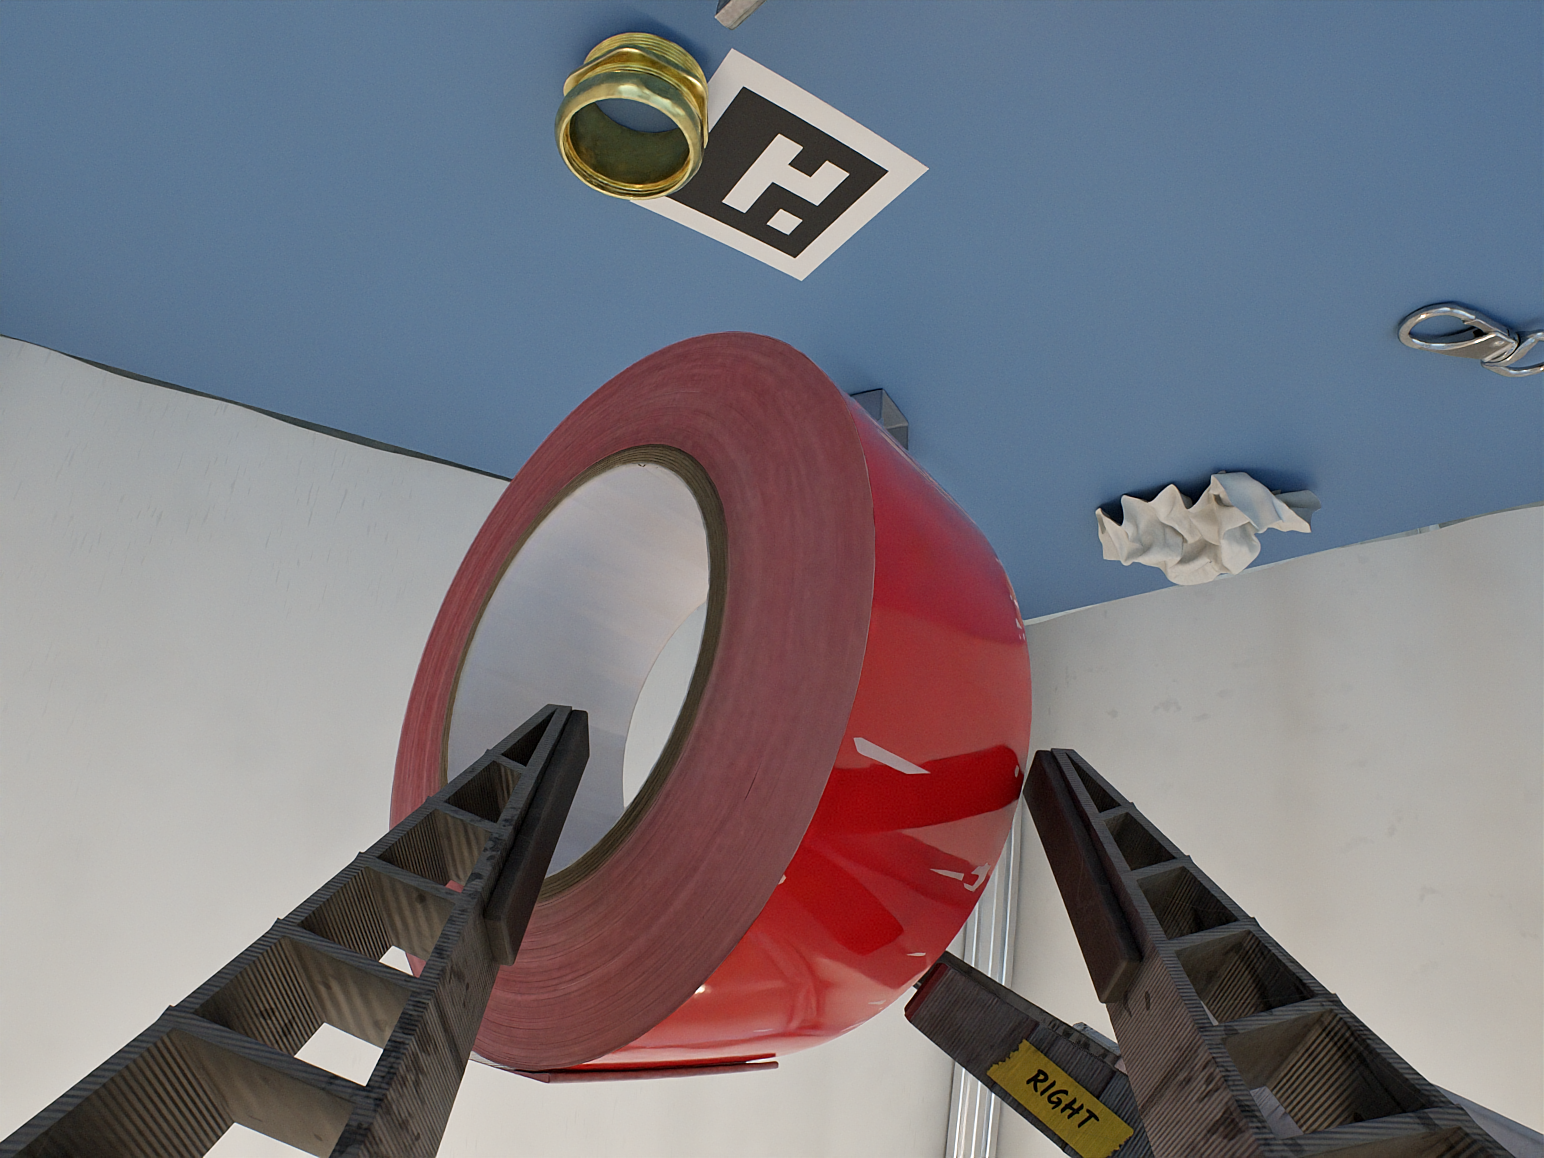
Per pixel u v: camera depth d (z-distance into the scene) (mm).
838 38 213
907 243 308
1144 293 314
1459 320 289
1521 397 333
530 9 207
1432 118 206
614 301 366
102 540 426
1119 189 259
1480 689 449
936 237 302
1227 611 645
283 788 470
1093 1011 653
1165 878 67
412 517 555
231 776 449
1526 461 389
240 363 429
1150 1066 54
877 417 418
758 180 280
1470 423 361
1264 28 188
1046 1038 68
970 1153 674
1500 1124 76
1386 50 189
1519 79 193
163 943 403
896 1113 683
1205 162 238
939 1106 716
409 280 350
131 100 241
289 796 472
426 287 356
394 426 513
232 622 468
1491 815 429
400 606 538
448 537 567
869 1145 660
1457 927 432
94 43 221
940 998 73
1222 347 341
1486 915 421
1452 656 470
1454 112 204
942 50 213
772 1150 603
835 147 260
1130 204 265
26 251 327
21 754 383
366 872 57
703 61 226
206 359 424
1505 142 211
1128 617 734
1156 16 190
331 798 487
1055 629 830
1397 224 246
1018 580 724
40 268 339
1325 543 548
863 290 343
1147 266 297
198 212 297
